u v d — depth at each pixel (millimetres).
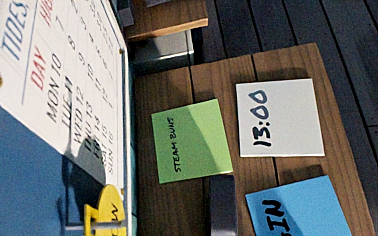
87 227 220
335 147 468
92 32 356
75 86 284
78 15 314
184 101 609
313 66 526
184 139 578
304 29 1403
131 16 596
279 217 465
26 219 184
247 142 527
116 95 438
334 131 476
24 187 186
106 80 394
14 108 182
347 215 429
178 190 552
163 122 608
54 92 239
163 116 612
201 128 571
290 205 464
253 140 524
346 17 1335
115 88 436
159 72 657
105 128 366
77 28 307
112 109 407
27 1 210
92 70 340
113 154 388
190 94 609
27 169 192
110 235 268
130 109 611
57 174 232
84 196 281
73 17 298
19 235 175
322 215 440
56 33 254
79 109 288
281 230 457
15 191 176
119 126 435
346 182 445
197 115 584
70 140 260
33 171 199
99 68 368
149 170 589
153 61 681
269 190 485
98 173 322
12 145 179
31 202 192
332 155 466
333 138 473
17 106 185
